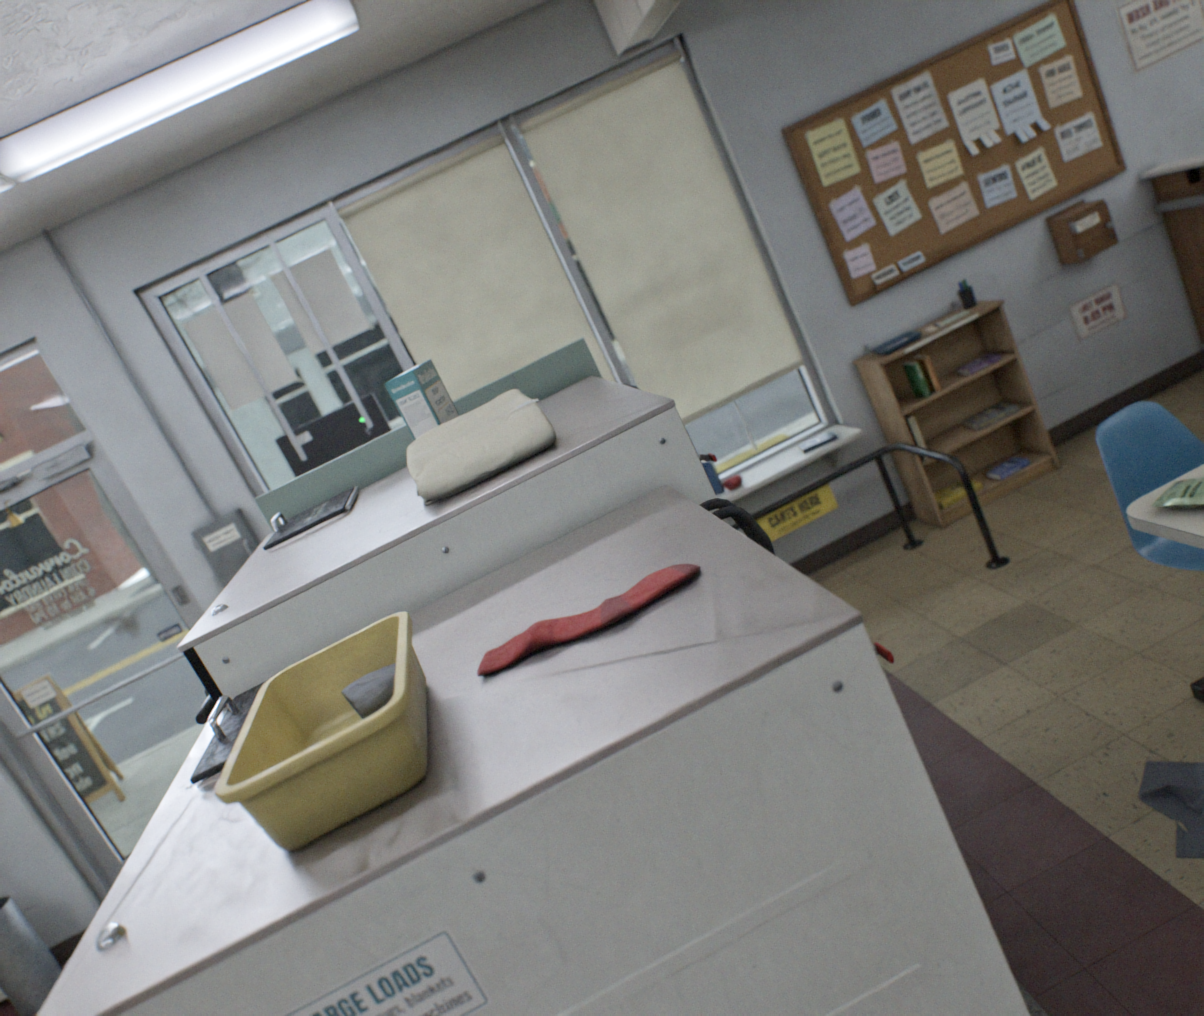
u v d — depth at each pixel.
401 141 4.208
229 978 0.904
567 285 4.489
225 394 4.414
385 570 1.705
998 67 4.587
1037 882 2.469
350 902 0.911
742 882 0.979
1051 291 4.850
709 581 1.204
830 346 4.704
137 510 4.363
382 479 2.582
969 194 4.671
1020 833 2.648
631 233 4.497
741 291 4.633
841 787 0.979
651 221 4.503
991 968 1.051
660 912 0.969
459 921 0.934
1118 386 5.007
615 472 1.745
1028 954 2.285
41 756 4.546
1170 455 2.895
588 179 4.421
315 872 0.954
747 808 0.965
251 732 1.145
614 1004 0.975
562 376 2.660
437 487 1.804
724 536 1.335
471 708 1.168
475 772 1.001
